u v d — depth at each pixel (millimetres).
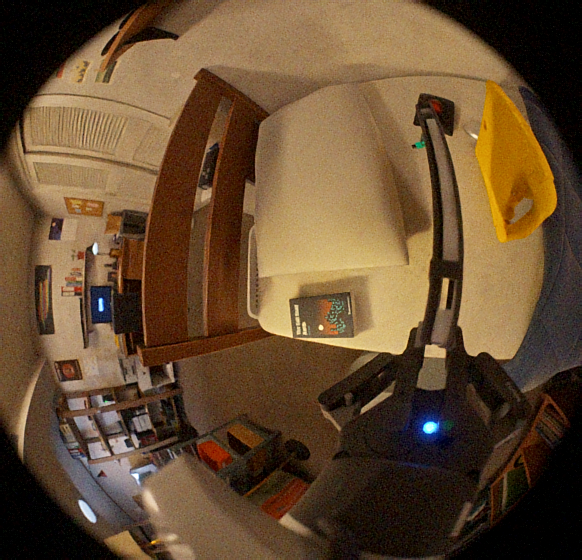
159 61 234
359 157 329
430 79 238
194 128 409
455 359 83
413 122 320
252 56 328
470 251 290
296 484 900
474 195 268
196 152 435
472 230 283
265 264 523
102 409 1252
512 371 190
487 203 249
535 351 139
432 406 67
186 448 2039
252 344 1414
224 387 1645
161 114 536
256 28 196
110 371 1758
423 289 358
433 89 249
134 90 322
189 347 454
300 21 167
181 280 447
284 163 433
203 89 385
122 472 1350
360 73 375
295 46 286
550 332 110
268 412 1331
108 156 733
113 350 1843
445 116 245
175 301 434
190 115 385
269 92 528
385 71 329
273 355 1298
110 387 1693
